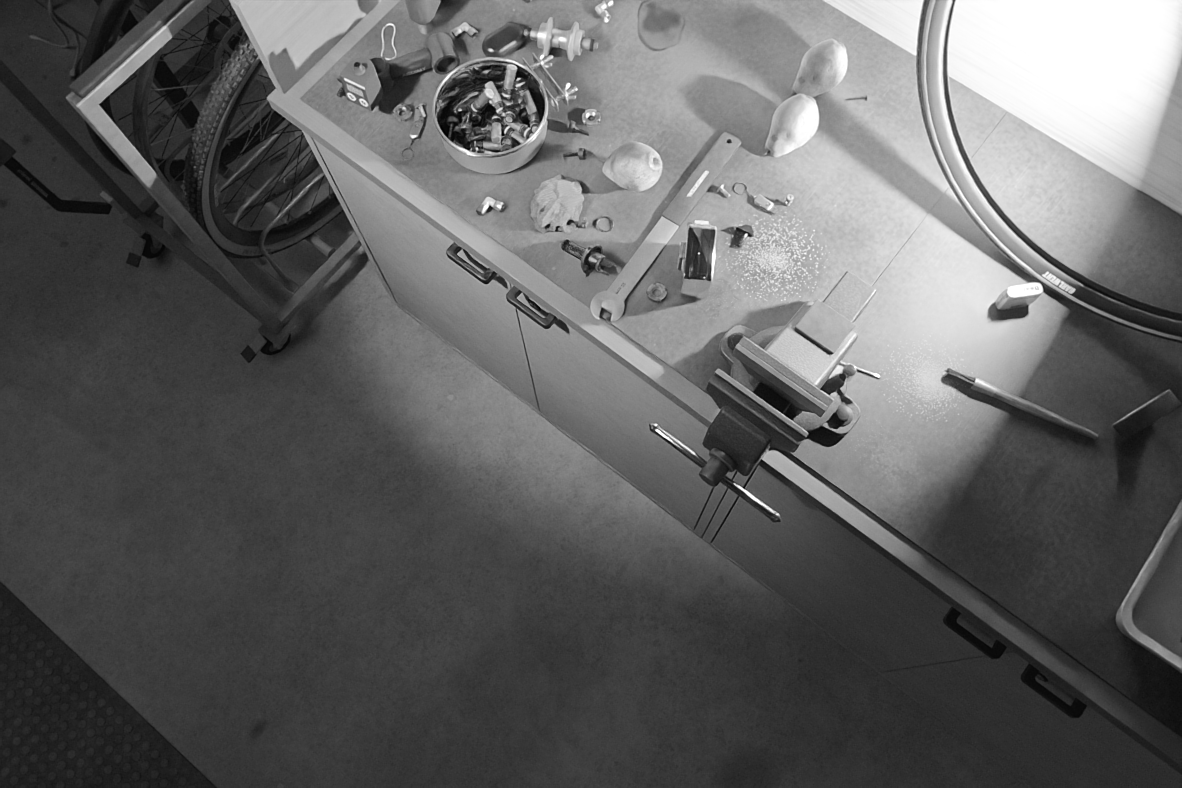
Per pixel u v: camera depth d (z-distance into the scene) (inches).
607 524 82.31
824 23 58.09
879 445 49.99
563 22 58.52
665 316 52.46
